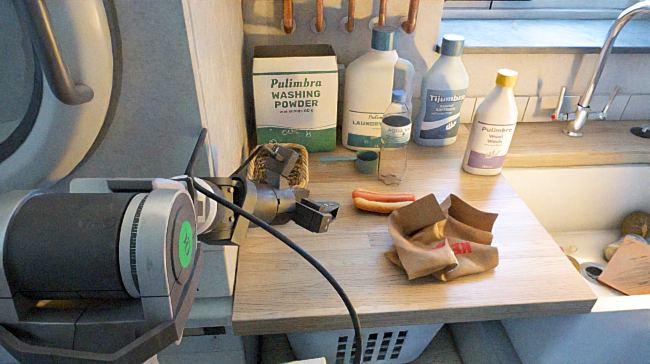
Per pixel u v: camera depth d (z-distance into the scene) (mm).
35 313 213
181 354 767
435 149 1047
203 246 592
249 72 1040
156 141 491
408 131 843
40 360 195
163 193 219
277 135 979
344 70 1023
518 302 658
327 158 938
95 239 202
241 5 949
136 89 453
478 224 778
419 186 914
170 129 484
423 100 999
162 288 205
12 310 205
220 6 631
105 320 211
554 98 1144
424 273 660
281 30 988
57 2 357
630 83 1148
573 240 1164
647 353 794
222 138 612
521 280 696
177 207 221
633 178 1097
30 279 202
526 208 857
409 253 674
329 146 1016
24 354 194
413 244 737
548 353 791
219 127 588
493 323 991
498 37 1101
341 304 648
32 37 330
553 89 1139
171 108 469
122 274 204
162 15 412
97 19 384
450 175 952
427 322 664
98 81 412
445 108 999
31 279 202
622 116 1197
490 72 1095
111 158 499
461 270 692
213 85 550
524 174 1058
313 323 640
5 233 199
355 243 762
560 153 1047
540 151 1050
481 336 961
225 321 659
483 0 1241
